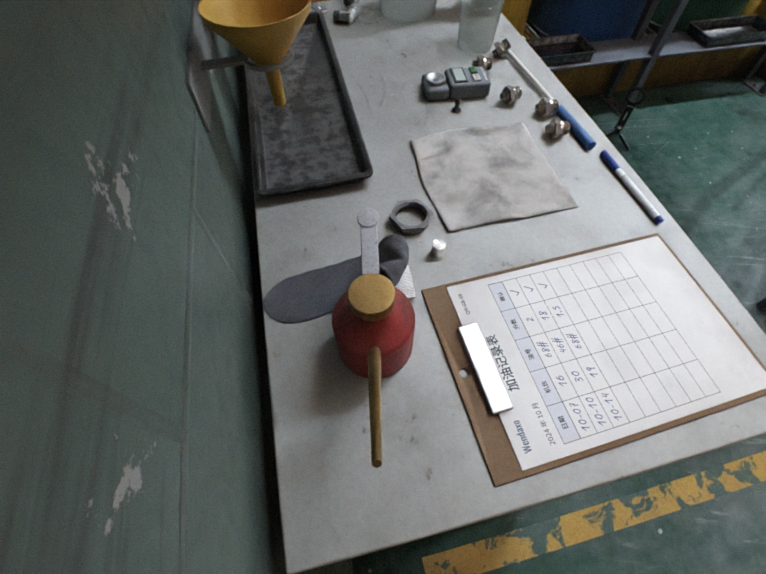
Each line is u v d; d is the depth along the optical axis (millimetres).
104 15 251
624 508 1093
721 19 1884
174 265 287
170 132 334
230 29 402
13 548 117
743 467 1144
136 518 181
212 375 319
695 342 439
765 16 2150
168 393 239
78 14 218
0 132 146
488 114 667
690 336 442
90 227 193
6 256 138
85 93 211
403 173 590
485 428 392
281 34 420
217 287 379
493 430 391
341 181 556
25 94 164
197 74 447
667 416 395
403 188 574
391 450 384
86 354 171
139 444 197
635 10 1897
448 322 455
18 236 146
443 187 571
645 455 380
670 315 457
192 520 234
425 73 734
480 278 487
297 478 371
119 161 235
